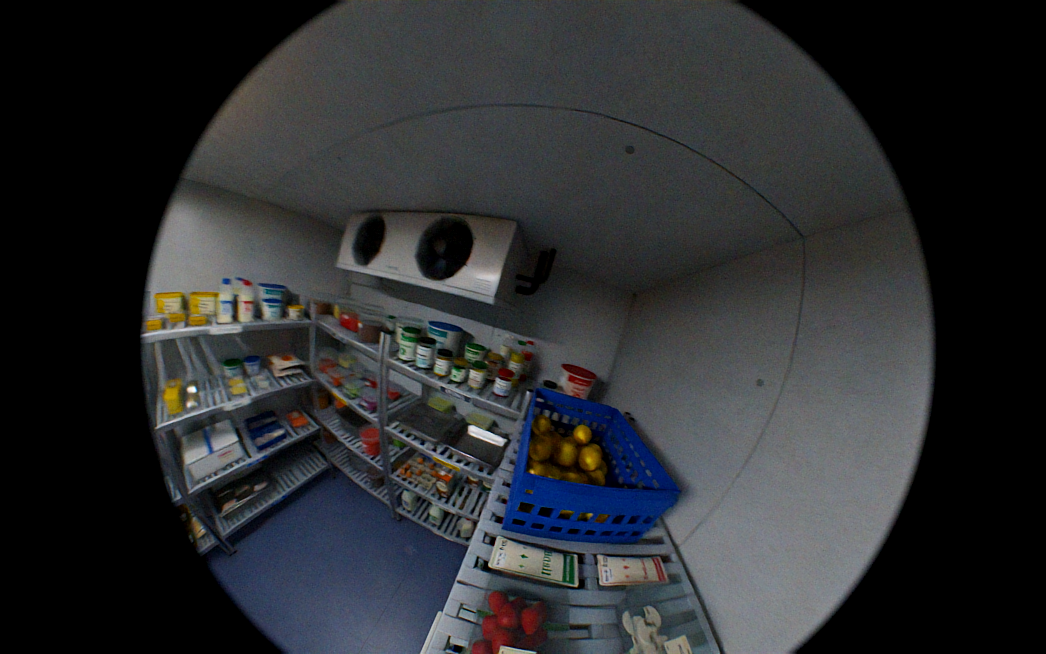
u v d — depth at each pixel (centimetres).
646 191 29.8
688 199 26.2
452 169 36.6
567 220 53.6
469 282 65.4
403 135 23.1
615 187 32.3
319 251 88.1
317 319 82.6
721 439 29.2
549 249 84.1
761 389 23.2
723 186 18.7
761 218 18.8
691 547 21.8
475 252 63.7
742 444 23.6
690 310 53.5
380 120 17.4
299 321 67.5
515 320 117.8
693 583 15.5
